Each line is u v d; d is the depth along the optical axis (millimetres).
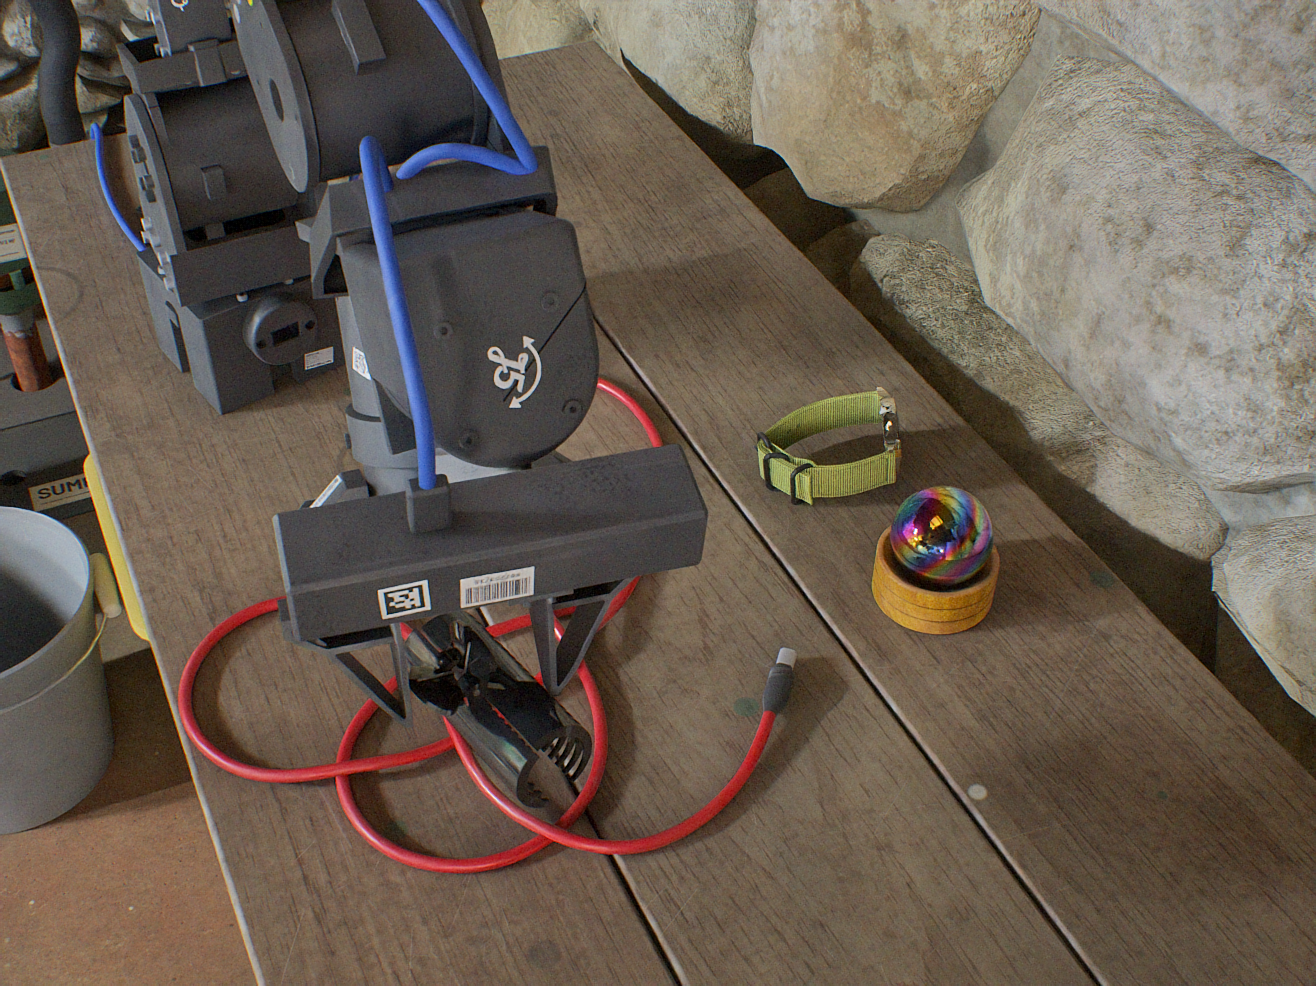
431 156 493
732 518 841
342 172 513
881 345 958
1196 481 806
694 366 941
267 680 752
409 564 446
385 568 445
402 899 661
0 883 1581
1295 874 675
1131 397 799
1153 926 655
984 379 957
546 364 477
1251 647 808
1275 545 764
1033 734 732
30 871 1592
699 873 673
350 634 569
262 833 686
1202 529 854
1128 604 795
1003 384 955
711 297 995
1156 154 769
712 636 776
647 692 748
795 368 940
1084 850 683
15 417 2134
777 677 741
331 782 707
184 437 886
